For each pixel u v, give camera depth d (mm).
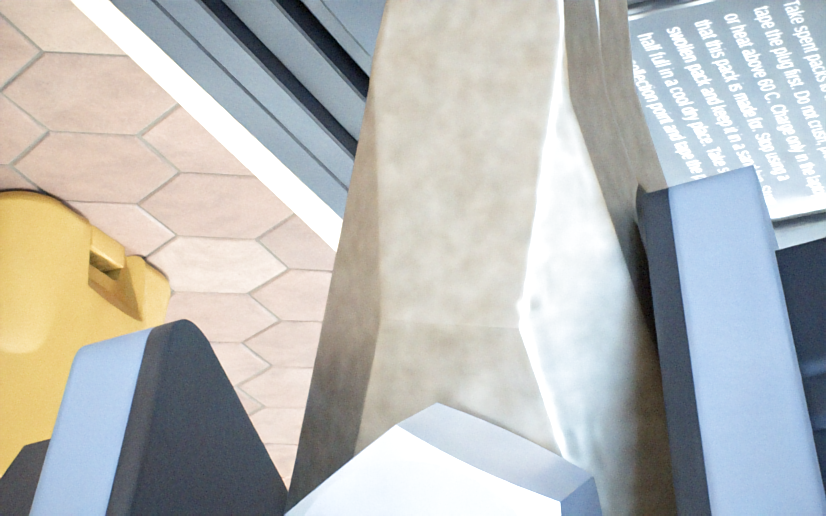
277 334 2412
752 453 87
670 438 90
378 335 106
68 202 2057
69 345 2001
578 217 104
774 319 94
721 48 199
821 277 101
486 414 104
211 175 2007
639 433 104
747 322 94
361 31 195
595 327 104
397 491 98
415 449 98
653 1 192
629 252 106
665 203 105
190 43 190
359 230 109
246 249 2176
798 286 102
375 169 108
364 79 208
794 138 218
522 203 104
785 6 192
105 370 111
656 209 105
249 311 2342
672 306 98
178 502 107
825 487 89
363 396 107
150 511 102
